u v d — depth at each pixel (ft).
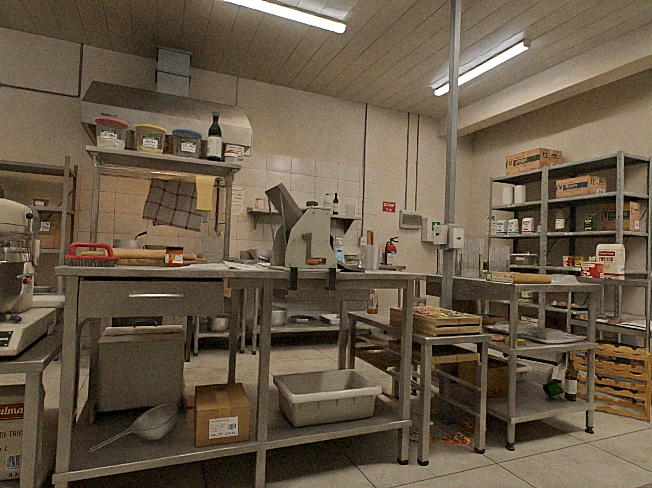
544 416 6.965
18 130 11.785
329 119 15.780
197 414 5.009
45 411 6.288
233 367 7.325
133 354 5.842
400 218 16.930
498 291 8.895
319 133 15.605
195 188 6.306
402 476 5.771
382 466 6.024
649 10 9.748
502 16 10.215
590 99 13.606
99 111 9.949
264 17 10.662
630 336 12.135
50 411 6.295
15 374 9.563
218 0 10.013
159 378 5.978
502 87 14.392
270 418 5.968
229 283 5.100
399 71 13.462
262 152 14.670
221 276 4.858
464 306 18.403
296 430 5.598
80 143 12.408
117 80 12.830
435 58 12.492
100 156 5.476
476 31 10.930
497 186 17.161
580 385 8.862
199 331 12.244
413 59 12.610
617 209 11.235
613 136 12.859
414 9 10.068
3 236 4.460
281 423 5.809
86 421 5.621
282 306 14.921
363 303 16.283
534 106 13.863
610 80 11.692
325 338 15.026
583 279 10.348
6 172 11.663
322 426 5.761
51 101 12.117
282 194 5.291
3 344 4.082
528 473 5.986
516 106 13.965
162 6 10.352
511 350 6.715
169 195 6.148
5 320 4.631
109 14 10.802
